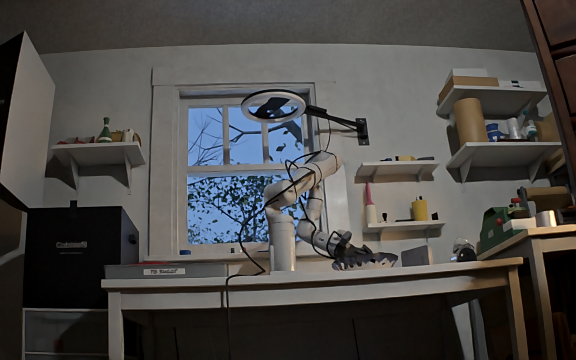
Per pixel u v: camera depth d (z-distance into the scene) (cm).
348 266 192.2
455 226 270.3
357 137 282.8
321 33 292.0
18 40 207.3
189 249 259.6
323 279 176.7
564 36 96.2
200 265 175.9
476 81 270.9
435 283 181.7
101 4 251.3
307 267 256.7
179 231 262.2
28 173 216.9
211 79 285.0
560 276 257.5
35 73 225.0
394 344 247.0
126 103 278.4
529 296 260.3
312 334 245.7
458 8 273.1
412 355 245.7
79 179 261.6
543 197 246.2
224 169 275.5
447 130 289.4
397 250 263.3
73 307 196.8
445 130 289.3
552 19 98.4
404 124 288.1
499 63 309.5
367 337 247.2
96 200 258.8
